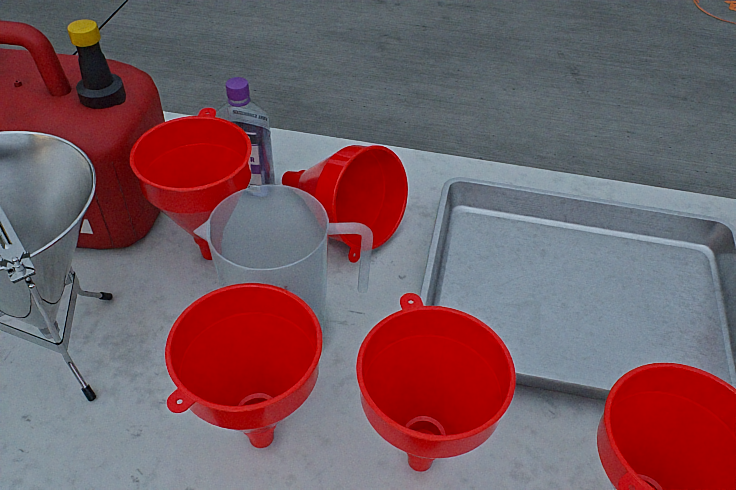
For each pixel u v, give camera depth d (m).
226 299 0.618
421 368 0.638
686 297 0.827
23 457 0.667
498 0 2.932
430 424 0.655
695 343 0.780
